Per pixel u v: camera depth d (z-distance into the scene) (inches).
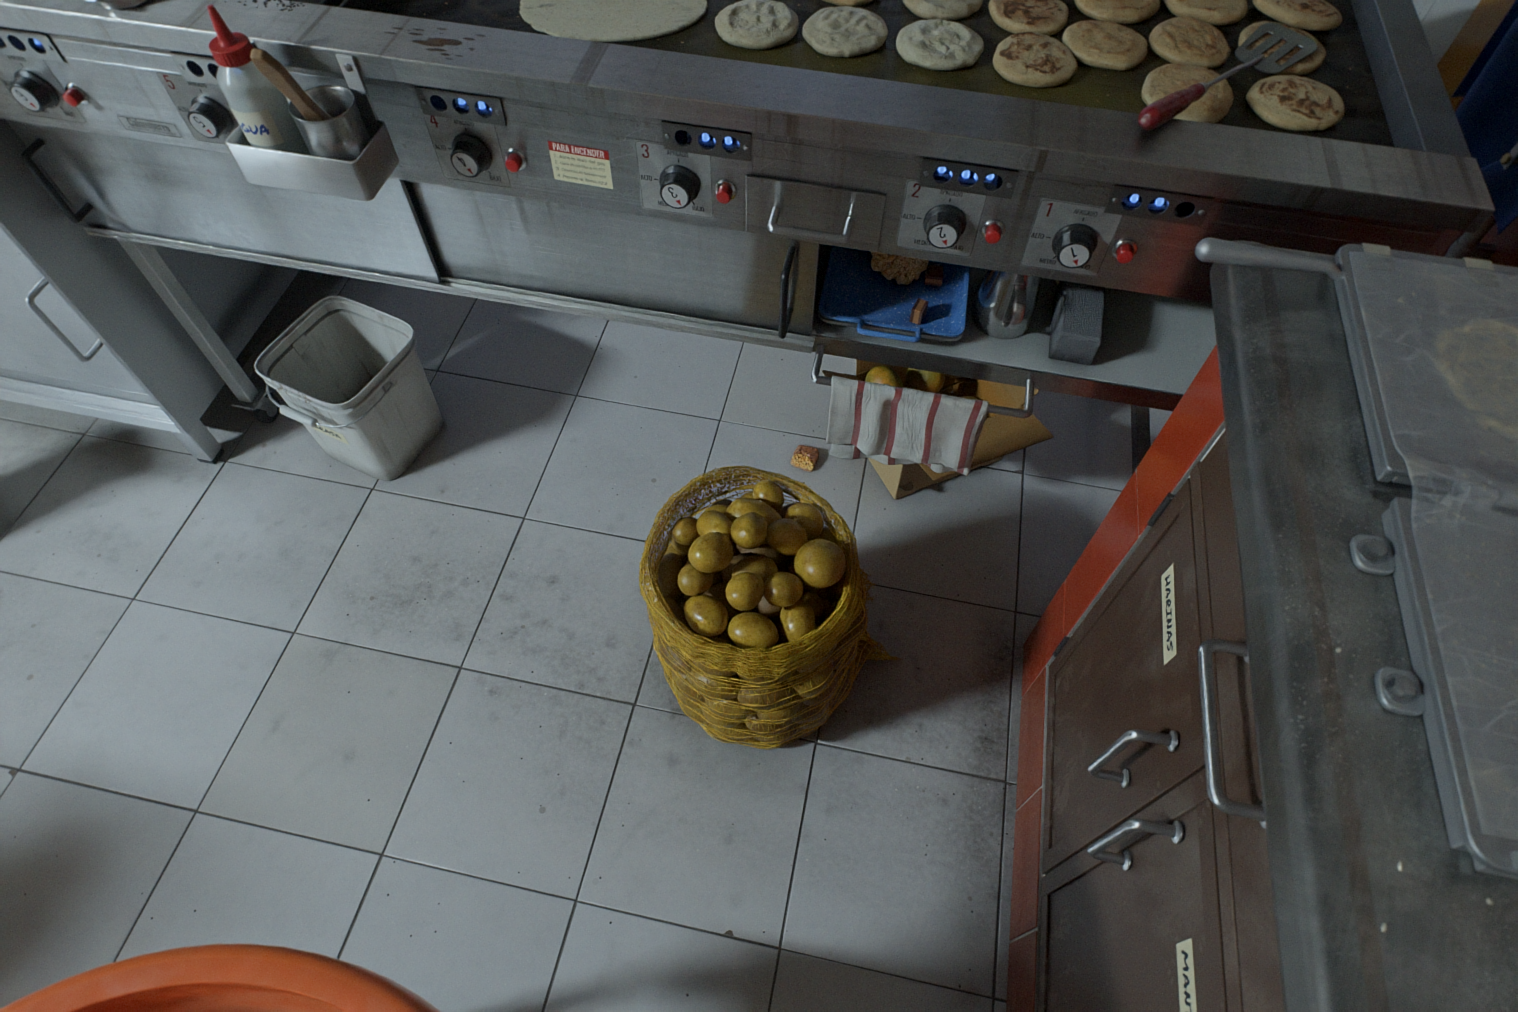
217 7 38.53
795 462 70.42
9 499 67.97
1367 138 36.89
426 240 48.97
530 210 46.05
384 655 61.43
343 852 54.31
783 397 74.73
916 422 49.78
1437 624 23.40
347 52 36.88
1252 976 25.58
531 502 68.65
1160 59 39.91
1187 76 38.00
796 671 49.21
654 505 68.57
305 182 39.08
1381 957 19.80
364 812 55.63
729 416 73.52
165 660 60.98
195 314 61.78
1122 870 37.34
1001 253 40.32
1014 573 65.76
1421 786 21.91
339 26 37.85
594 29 40.16
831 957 51.56
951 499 69.30
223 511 67.67
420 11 41.18
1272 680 23.78
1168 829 32.14
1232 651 29.08
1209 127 34.82
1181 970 30.35
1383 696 22.94
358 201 47.22
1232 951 26.94
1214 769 26.82
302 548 66.00
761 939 52.02
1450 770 21.41
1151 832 32.27
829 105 35.24
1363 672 23.55
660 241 45.96
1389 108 37.58
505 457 70.87
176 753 57.48
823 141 35.72
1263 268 32.04
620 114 38.42
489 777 56.94
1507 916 20.31
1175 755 34.10
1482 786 21.07
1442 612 23.60
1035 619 63.71
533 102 38.82
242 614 62.97
